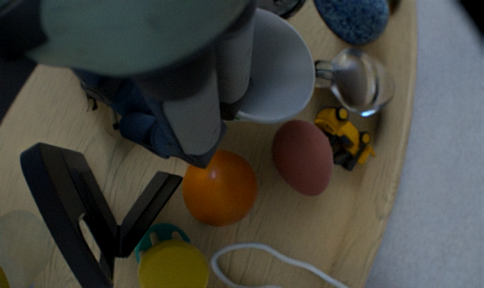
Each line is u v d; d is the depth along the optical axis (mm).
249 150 283
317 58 296
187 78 54
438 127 256
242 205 253
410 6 286
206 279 210
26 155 99
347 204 330
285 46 183
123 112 139
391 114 308
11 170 217
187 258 203
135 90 133
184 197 264
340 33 292
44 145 110
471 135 205
